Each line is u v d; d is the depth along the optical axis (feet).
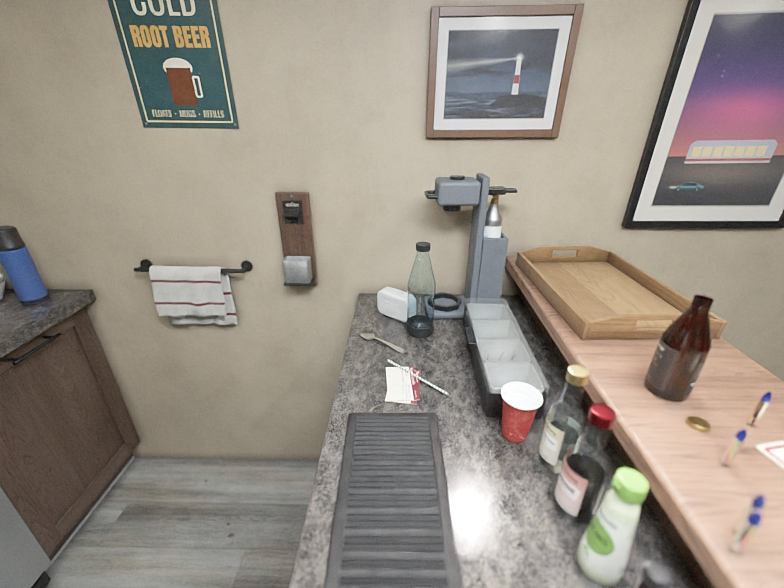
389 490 2.223
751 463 1.839
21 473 4.094
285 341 5.007
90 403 4.978
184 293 4.469
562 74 3.510
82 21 3.498
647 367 2.496
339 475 2.345
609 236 4.238
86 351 4.867
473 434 2.636
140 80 3.684
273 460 6.003
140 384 5.409
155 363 5.233
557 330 2.922
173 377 5.336
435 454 2.451
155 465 5.940
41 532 4.340
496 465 2.411
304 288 4.645
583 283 3.605
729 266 4.356
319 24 3.442
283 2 3.380
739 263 4.336
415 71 3.580
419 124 3.782
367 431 2.622
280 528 5.048
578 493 1.968
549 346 3.604
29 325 3.961
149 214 4.285
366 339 3.709
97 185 4.158
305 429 5.716
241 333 4.971
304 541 1.995
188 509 5.295
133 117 3.840
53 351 4.447
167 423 5.738
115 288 4.724
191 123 3.838
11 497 4.001
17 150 4.023
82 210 4.290
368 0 3.354
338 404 2.900
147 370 5.292
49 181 4.156
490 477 2.333
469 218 4.192
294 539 4.921
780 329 4.700
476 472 2.364
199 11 3.424
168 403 5.557
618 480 1.630
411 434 2.608
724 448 1.916
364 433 2.611
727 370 2.473
